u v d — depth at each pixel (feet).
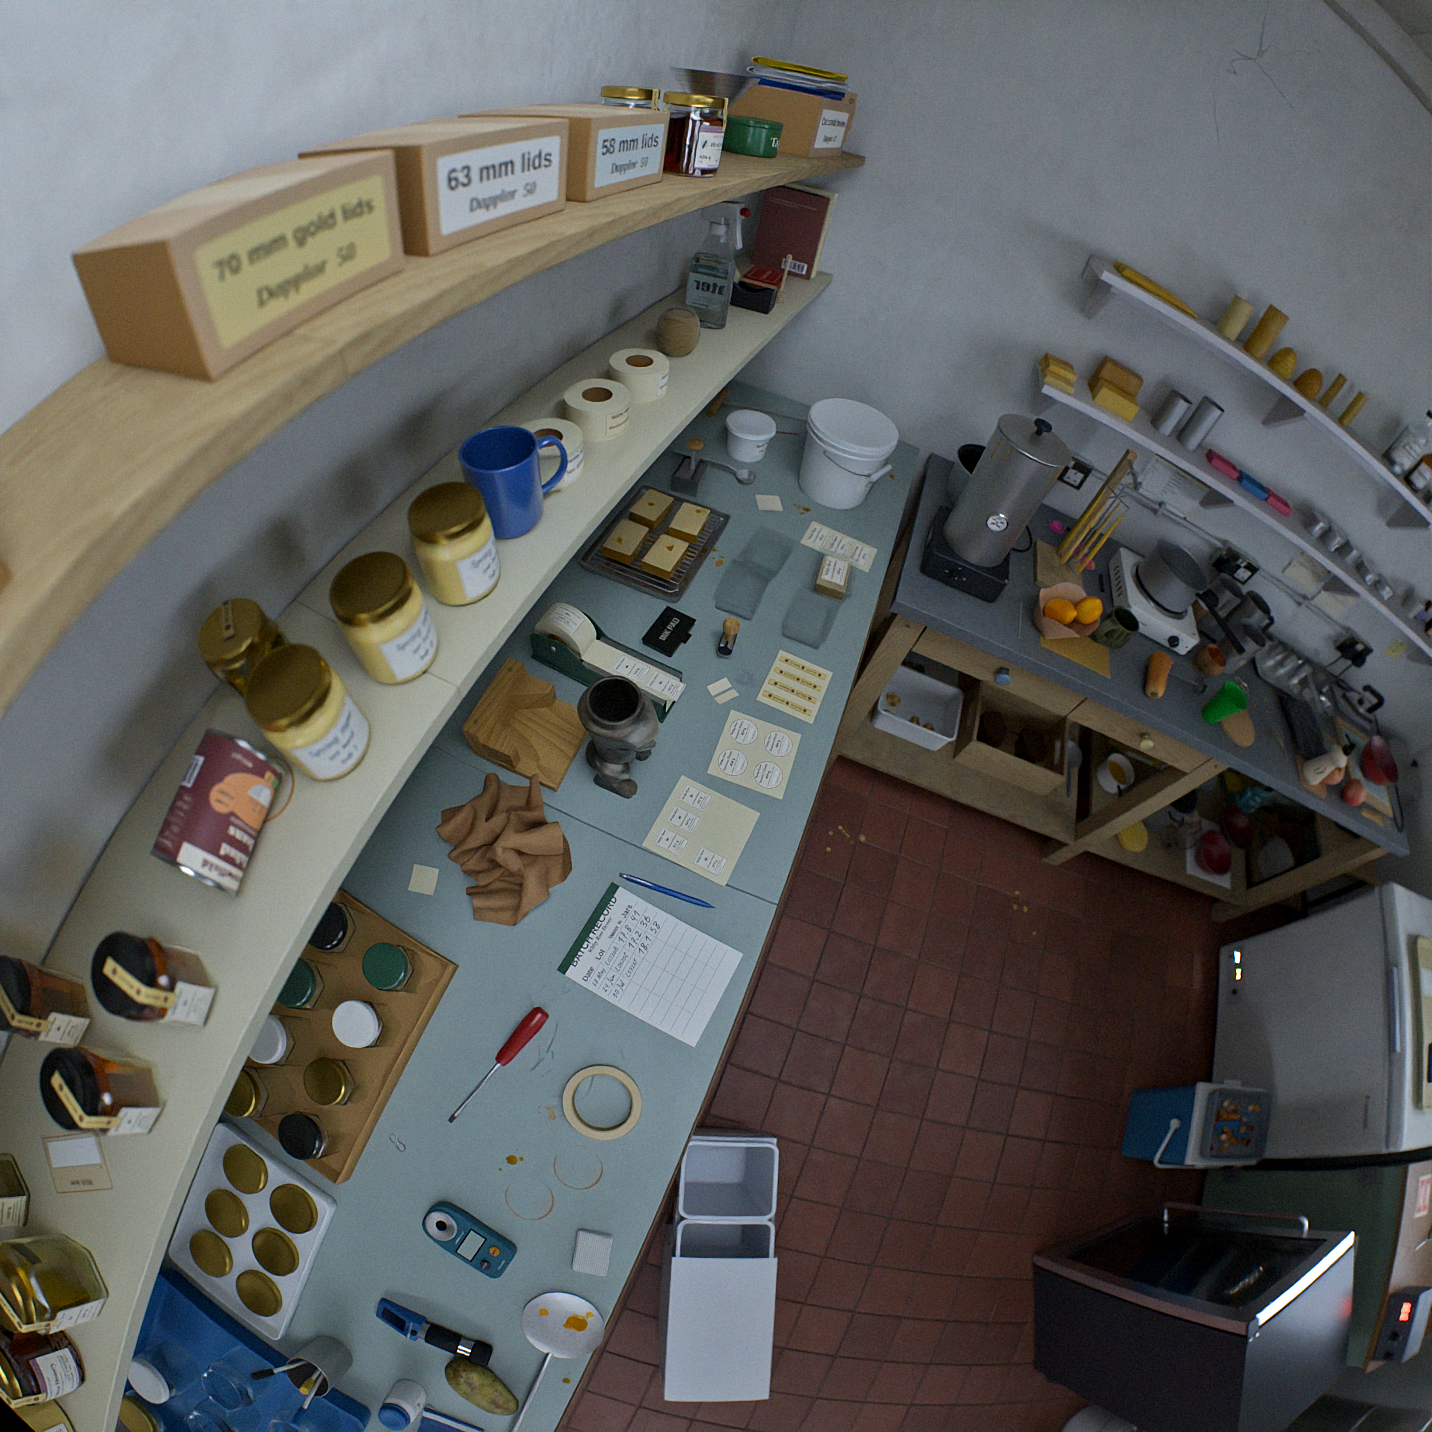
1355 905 3.914
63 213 0.403
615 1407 2.349
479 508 1.537
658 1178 1.850
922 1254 3.606
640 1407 2.387
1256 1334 1.280
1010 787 5.959
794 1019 4.867
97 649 0.914
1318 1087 3.231
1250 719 4.025
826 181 3.610
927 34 2.473
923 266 3.916
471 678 1.633
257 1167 1.365
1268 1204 2.926
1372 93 1.279
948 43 2.482
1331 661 4.807
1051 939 5.676
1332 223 2.180
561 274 2.256
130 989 0.675
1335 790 3.833
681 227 3.049
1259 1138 3.399
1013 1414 2.390
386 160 0.702
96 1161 0.530
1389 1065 2.609
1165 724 3.837
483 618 1.716
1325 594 4.328
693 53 2.027
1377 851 3.917
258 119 0.688
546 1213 1.666
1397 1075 2.443
